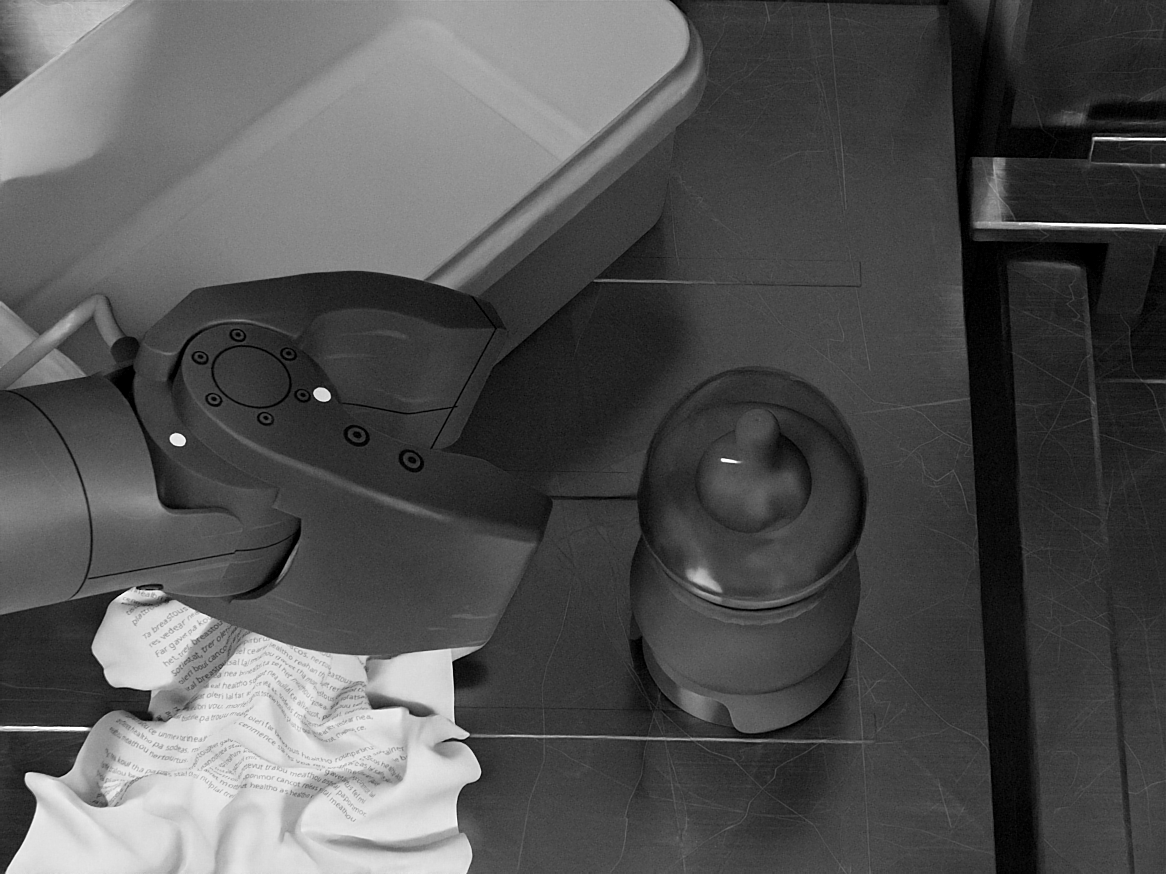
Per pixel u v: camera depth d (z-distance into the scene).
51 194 1.211
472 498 0.972
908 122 1.301
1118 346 1.327
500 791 1.126
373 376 1.028
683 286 1.251
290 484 0.955
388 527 0.963
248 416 0.954
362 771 1.111
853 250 1.264
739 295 1.250
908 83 1.312
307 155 1.279
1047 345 1.265
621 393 1.222
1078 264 1.288
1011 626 1.225
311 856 1.095
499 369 1.226
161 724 1.094
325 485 0.953
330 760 1.097
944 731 1.145
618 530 1.188
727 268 1.255
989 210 1.277
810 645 1.100
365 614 0.994
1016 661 1.208
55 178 1.207
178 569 0.968
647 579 1.105
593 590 1.173
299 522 0.987
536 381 1.224
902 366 1.233
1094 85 1.271
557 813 1.122
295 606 0.993
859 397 1.224
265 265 1.248
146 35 1.203
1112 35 1.246
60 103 1.185
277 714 1.103
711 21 1.328
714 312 1.245
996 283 1.295
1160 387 1.317
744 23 1.328
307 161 1.277
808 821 1.123
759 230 1.268
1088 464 1.234
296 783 1.120
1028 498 1.225
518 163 1.280
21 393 0.948
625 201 1.221
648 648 1.149
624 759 1.134
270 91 1.282
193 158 1.268
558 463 1.203
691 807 1.125
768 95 1.306
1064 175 1.288
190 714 1.086
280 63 1.277
